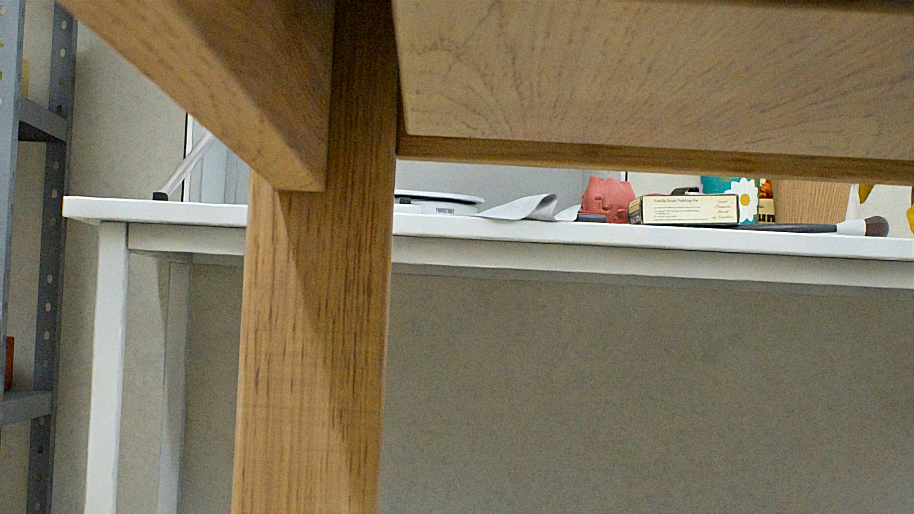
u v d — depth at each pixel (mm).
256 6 521
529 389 2846
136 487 2833
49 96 2830
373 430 901
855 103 690
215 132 620
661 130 818
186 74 468
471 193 2786
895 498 2850
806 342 2854
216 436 2837
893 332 2856
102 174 2845
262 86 551
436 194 2487
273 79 587
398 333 2845
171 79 480
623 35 557
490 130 854
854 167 928
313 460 900
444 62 635
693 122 780
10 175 2432
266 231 902
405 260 2179
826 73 615
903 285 2187
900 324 2857
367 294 902
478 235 2138
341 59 905
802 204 2301
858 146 843
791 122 762
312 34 755
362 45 906
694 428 2848
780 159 928
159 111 2849
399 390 2843
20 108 2479
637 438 2846
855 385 2853
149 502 2833
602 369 2848
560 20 535
